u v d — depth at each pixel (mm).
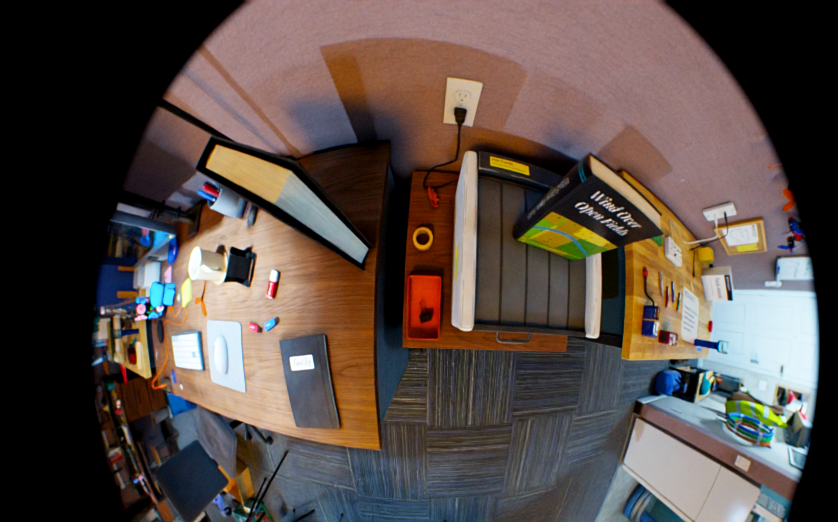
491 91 229
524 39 117
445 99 252
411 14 87
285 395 401
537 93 212
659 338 376
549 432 1357
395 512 1303
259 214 326
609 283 452
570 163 378
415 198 492
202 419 578
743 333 866
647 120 154
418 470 1270
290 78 122
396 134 344
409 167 479
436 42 137
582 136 278
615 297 432
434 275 527
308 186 162
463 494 1341
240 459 1084
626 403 1460
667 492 907
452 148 404
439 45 142
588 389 1358
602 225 223
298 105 185
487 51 149
